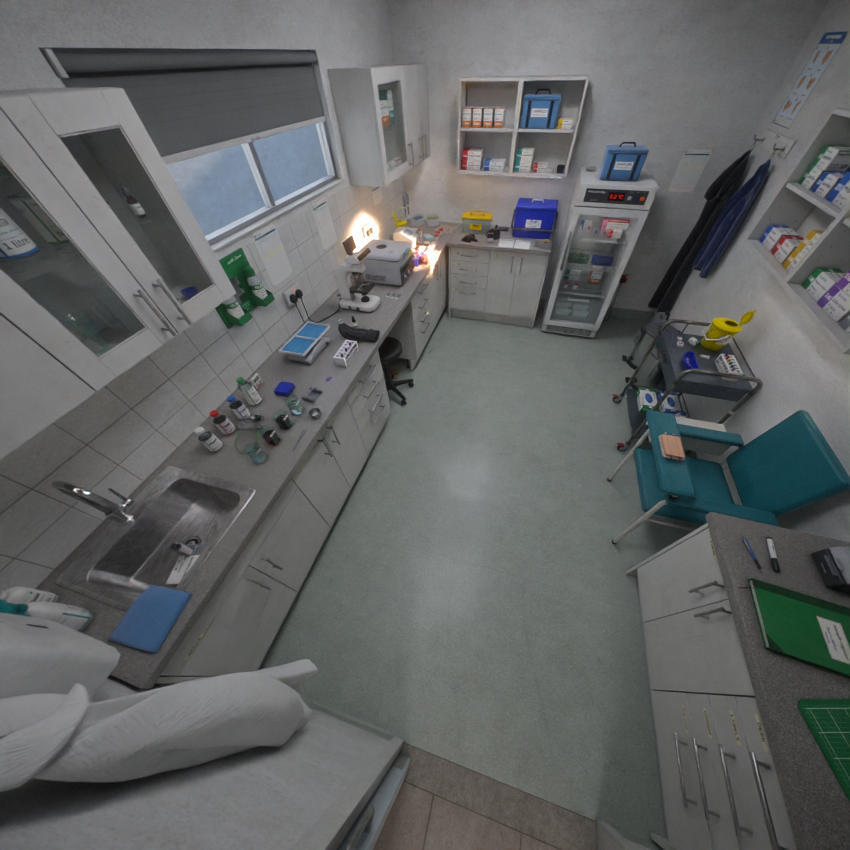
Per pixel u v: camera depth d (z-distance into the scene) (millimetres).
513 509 2265
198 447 1554
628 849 1100
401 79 2340
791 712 896
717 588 1225
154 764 563
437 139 3062
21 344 801
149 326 1069
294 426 1631
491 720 1550
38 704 467
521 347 3512
